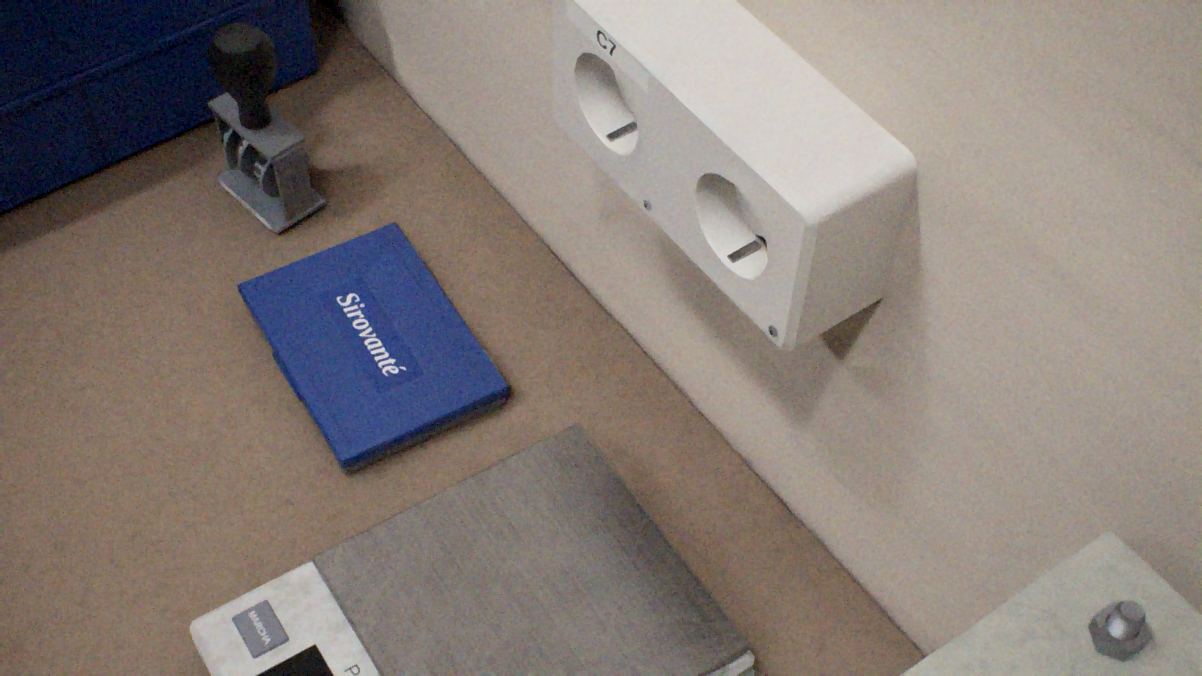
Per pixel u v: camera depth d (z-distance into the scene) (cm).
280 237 79.6
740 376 69.1
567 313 77.0
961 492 58.2
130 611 66.3
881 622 66.9
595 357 75.4
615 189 70.9
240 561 67.9
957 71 47.2
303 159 77.3
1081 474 51.5
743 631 66.4
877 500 63.9
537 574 64.4
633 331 76.7
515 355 75.3
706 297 68.3
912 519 62.2
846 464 64.7
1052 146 45.3
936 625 64.7
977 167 48.5
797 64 53.5
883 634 66.5
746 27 54.6
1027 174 46.7
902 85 49.7
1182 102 40.5
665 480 71.1
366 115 85.3
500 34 73.5
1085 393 49.3
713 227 55.7
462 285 78.0
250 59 72.4
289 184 77.6
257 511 69.5
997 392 53.2
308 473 70.8
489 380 72.5
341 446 70.0
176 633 65.7
